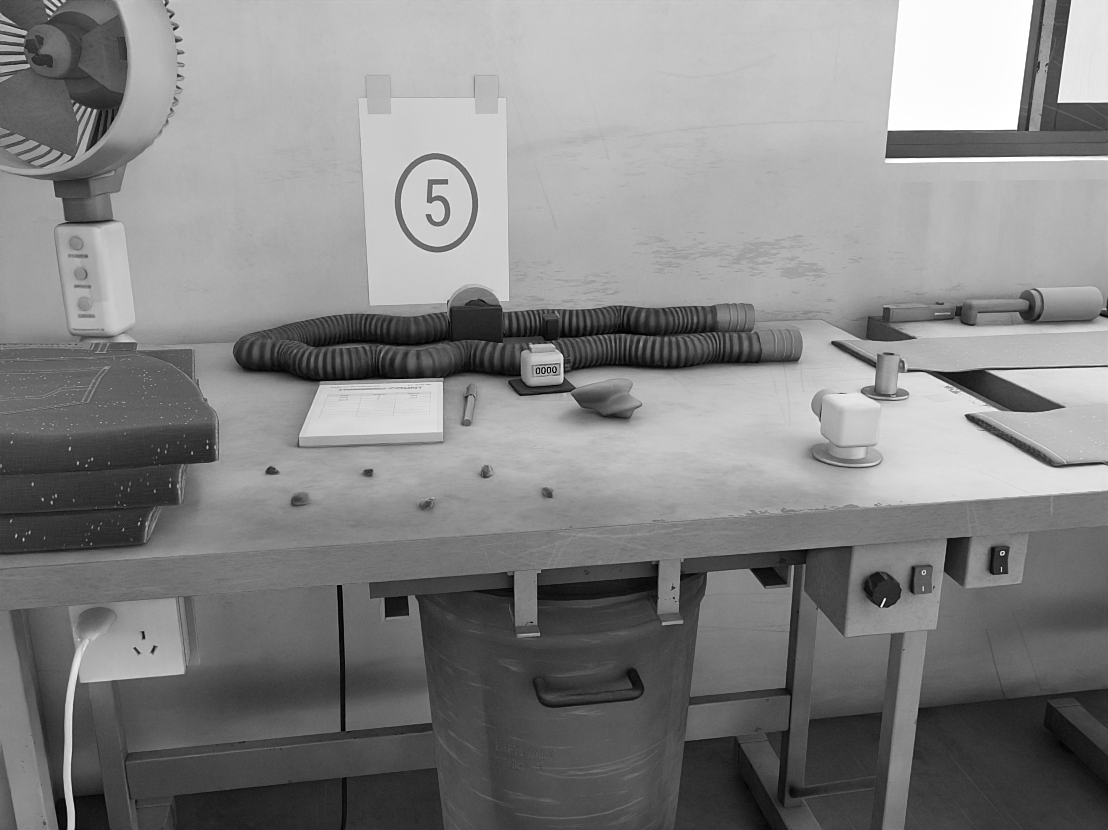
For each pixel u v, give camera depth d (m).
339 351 1.300
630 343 1.366
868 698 1.944
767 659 1.880
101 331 1.267
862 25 1.572
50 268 1.477
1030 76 1.799
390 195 1.526
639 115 1.555
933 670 1.951
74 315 1.264
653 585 1.052
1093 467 1.017
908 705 1.221
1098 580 1.955
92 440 0.829
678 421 1.156
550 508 0.918
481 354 1.329
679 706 1.191
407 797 1.724
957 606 1.917
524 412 1.188
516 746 1.124
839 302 1.699
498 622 1.074
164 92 1.162
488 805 1.172
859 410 1.008
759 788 1.668
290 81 1.459
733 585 1.822
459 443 1.085
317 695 1.747
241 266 1.521
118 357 1.083
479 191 1.547
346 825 1.658
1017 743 1.865
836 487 0.966
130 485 0.829
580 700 1.050
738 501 0.934
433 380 1.270
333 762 1.440
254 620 1.688
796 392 1.265
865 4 1.564
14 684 1.026
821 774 1.781
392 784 1.756
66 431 0.840
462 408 1.203
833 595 0.988
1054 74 1.800
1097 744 1.752
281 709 1.743
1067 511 0.956
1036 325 1.619
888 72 1.601
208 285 1.521
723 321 1.556
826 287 1.687
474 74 1.498
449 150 1.522
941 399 1.237
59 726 1.684
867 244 1.678
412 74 1.483
